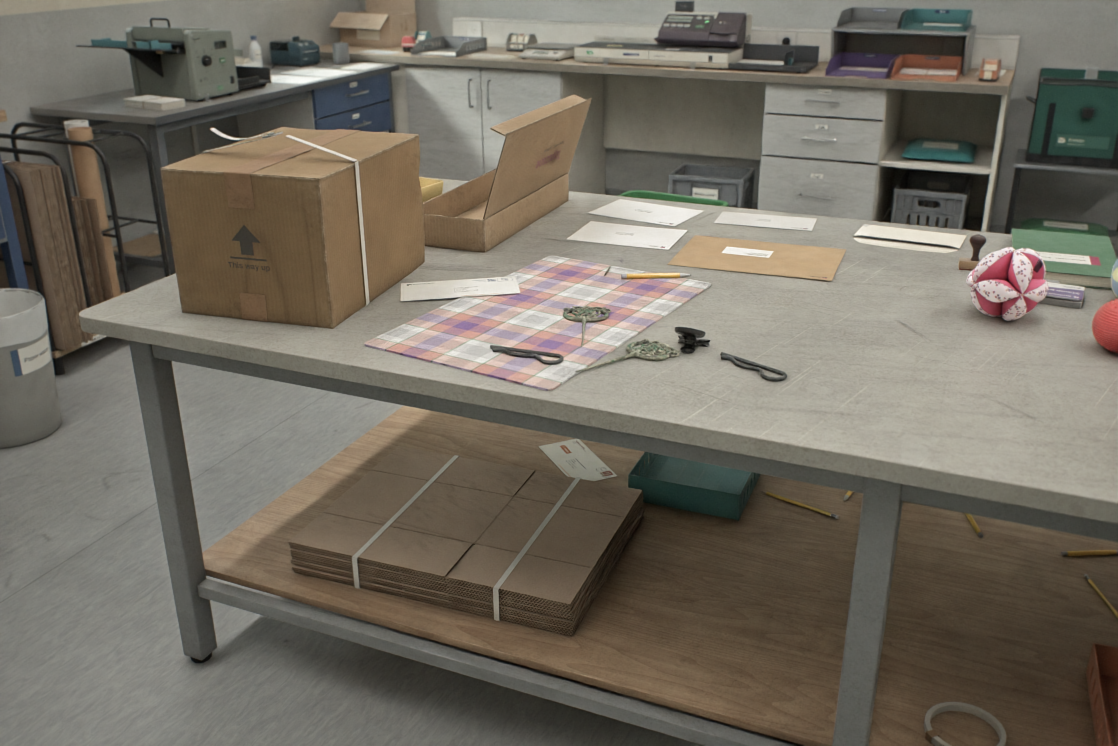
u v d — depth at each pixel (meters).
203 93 4.238
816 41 5.006
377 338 1.763
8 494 2.878
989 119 4.897
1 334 2.994
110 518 2.760
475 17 5.778
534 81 5.110
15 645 2.276
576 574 2.014
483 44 5.471
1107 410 1.501
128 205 4.708
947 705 1.760
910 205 4.680
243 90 4.526
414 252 2.104
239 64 4.992
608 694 1.836
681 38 4.908
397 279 2.040
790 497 2.422
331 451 3.102
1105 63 4.660
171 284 2.044
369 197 1.891
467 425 2.775
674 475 2.512
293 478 2.953
